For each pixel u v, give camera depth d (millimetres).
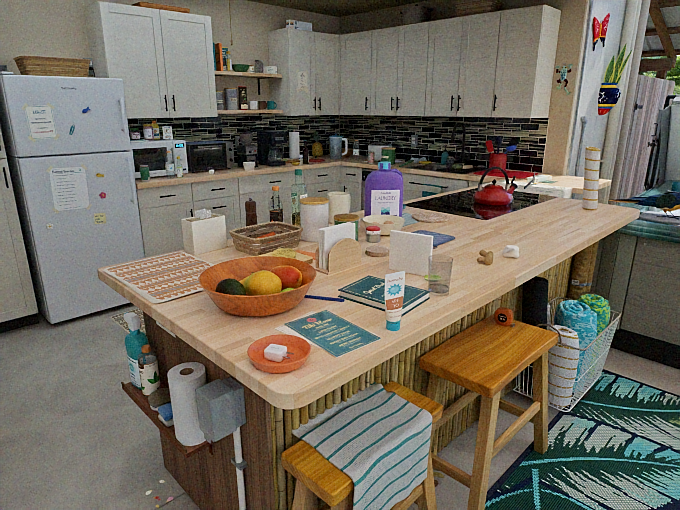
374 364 1074
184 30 3765
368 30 5018
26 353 2880
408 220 2315
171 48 3724
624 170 5060
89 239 3235
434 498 1573
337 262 1578
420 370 1771
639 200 2840
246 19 4475
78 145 3060
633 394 2452
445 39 4050
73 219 3135
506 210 2521
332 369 997
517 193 3025
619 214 2450
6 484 1868
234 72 4246
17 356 2844
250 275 1441
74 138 3035
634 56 4450
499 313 1943
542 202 2762
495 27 3709
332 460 1227
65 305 3216
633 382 2559
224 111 4260
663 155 4144
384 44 4521
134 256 3485
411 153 4941
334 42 4871
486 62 3831
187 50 3818
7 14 3202
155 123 3918
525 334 1871
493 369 1619
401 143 5007
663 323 2680
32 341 3030
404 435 1317
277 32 4563
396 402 1471
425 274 1543
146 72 3630
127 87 3556
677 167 4161
